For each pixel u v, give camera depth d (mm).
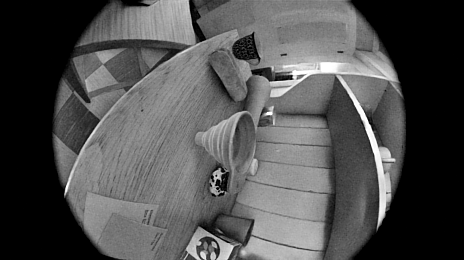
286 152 415
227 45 276
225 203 311
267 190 356
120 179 89
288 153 409
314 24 689
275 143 463
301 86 388
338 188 230
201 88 206
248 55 280
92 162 62
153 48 733
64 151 219
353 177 166
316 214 233
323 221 208
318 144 370
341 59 838
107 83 478
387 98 160
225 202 311
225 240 175
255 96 332
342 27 526
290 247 202
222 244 160
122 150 94
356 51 621
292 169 363
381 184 71
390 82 125
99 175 67
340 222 153
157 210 127
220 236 193
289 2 606
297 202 286
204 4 905
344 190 193
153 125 130
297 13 675
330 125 369
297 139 427
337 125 300
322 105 406
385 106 179
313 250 164
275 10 742
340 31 578
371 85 206
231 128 123
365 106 200
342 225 139
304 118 473
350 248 66
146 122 121
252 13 857
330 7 429
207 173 234
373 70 433
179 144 170
